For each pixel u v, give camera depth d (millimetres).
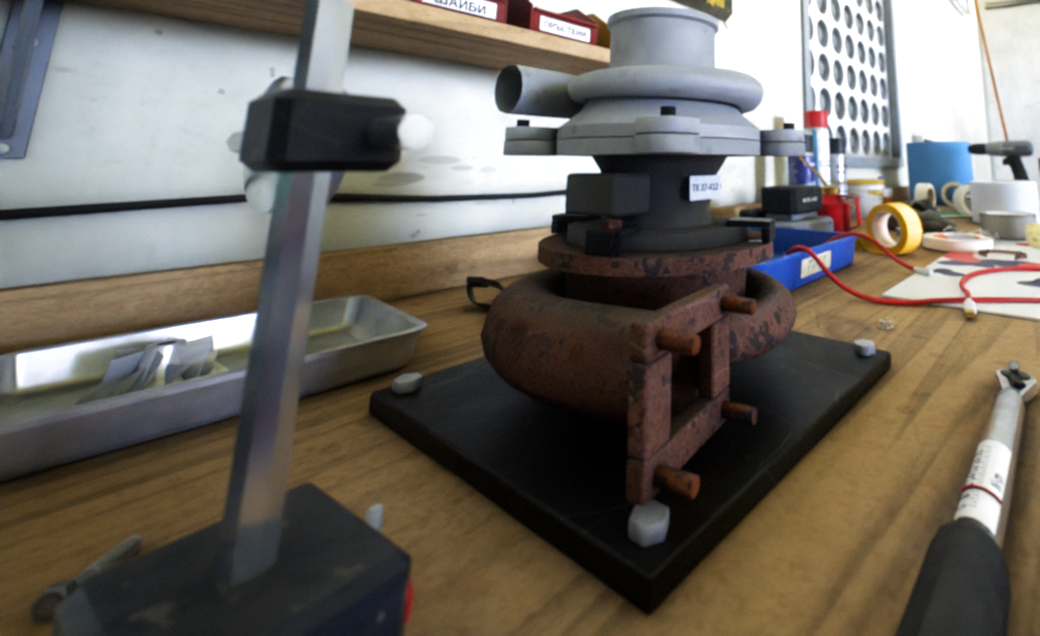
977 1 4510
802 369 342
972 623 140
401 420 281
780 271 572
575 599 175
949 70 3304
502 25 559
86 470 249
